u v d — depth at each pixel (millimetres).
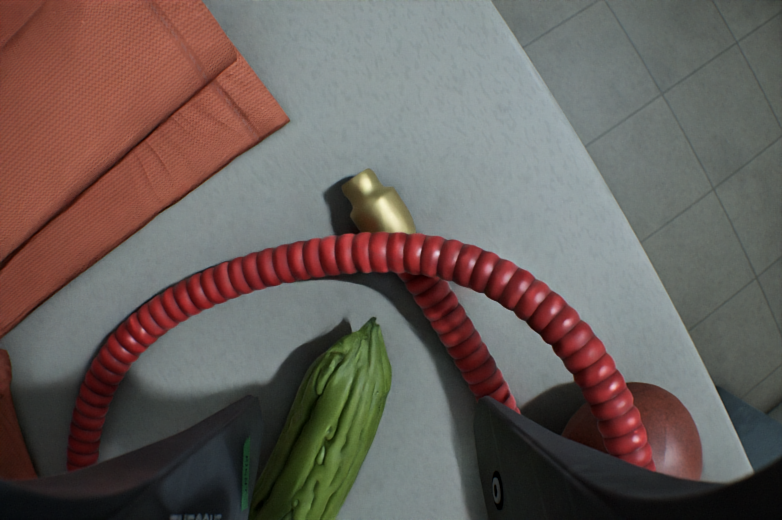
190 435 98
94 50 181
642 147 1140
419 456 248
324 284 237
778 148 1150
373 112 228
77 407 226
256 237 233
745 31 1113
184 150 224
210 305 223
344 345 216
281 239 234
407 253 200
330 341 240
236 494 115
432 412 245
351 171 231
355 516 251
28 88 179
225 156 226
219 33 197
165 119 200
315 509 212
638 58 1116
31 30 178
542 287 189
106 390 226
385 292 238
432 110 229
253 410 132
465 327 226
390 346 241
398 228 215
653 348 245
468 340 226
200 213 231
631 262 240
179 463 84
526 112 230
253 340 239
